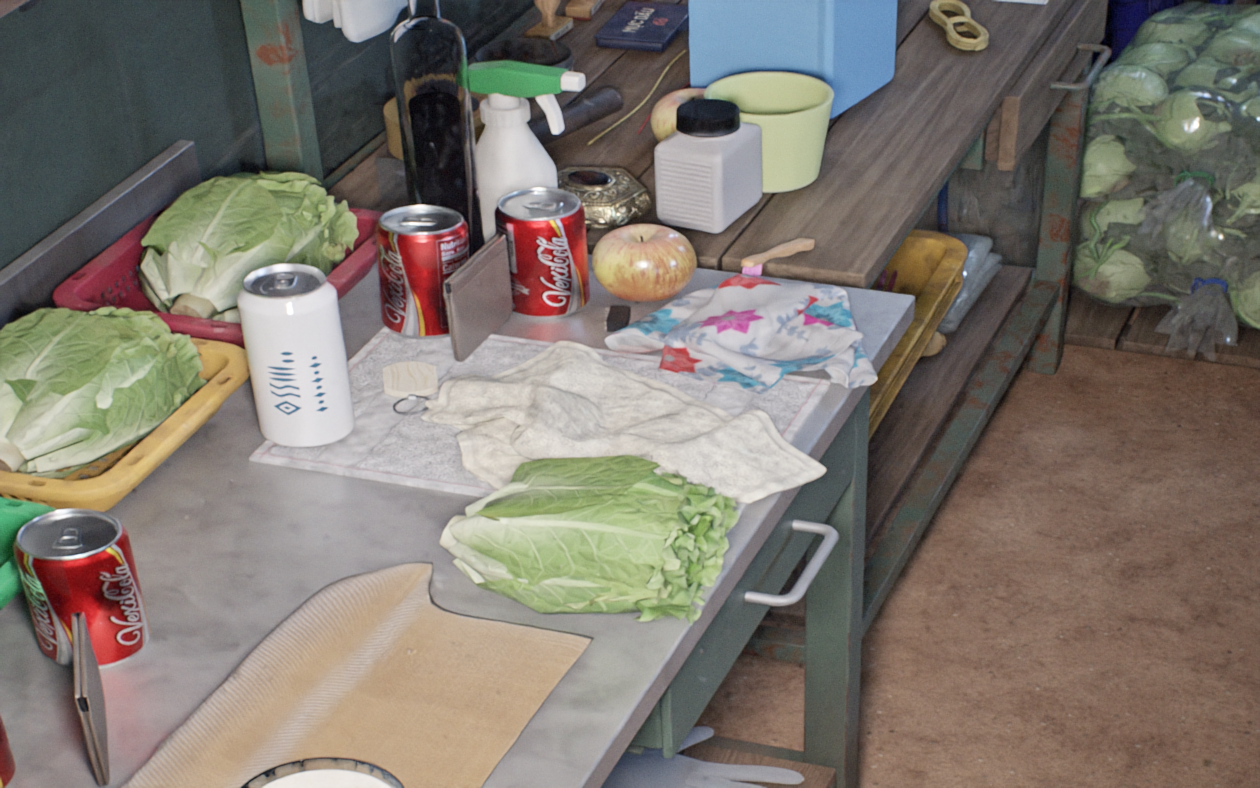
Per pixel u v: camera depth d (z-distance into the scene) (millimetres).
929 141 2427
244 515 1812
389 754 1555
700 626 1706
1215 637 2805
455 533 1710
